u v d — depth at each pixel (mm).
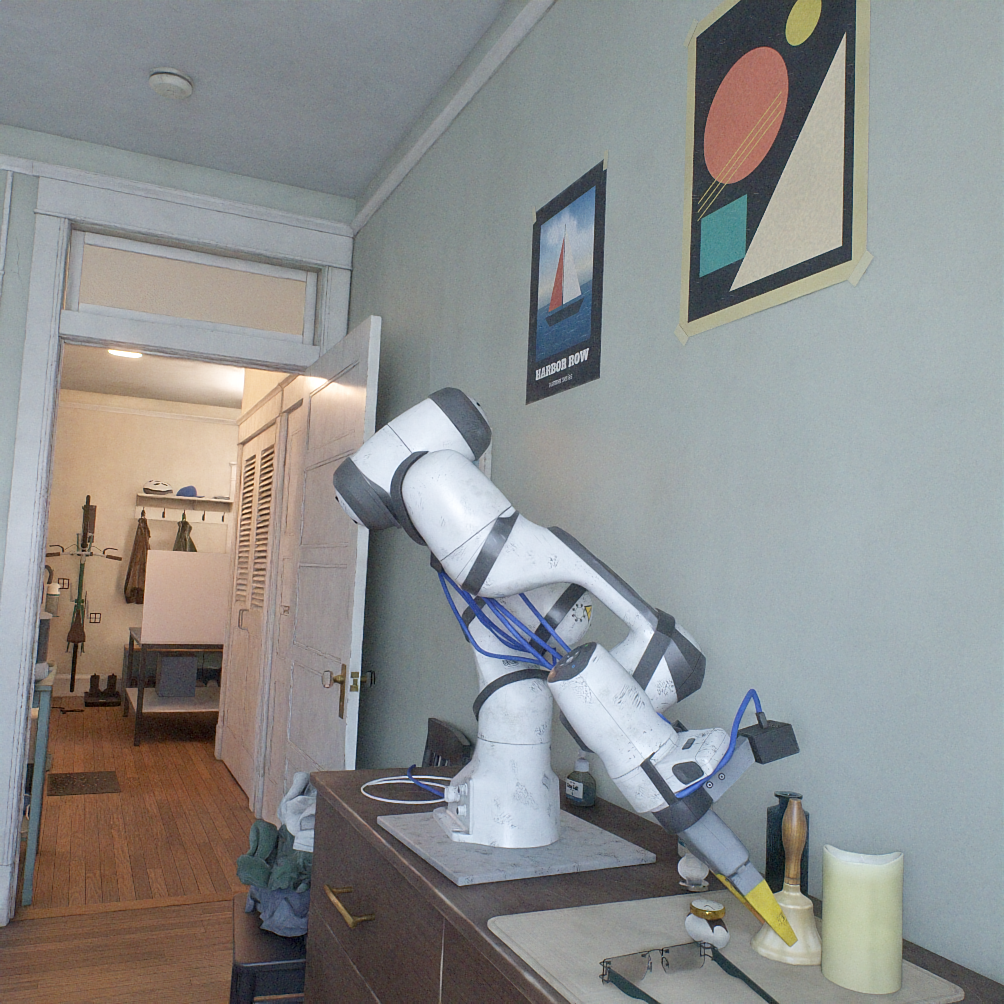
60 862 3796
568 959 947
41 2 2546
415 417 1160
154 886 3568
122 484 8588
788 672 1296
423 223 2960
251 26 2612
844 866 918
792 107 1378
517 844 1299
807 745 1252
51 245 3302
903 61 1191
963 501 1059
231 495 8968
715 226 1530
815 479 1277
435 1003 1152
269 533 4881
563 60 2111
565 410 1969
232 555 6024
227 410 9018
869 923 903
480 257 2486
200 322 3574
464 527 1061
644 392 1691
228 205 3545
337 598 2957
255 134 3267
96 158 3399
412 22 2557
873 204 1219
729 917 1089
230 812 4680
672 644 1071
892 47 1210
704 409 1521
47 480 3271
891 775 1121
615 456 1767
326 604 3081
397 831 1358
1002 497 1014
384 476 1134
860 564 1191
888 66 1213
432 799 1608
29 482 3230
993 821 994
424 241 2936
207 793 5043
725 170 1517
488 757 1337
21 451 3225
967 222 1083
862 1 1264
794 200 1358
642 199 1750
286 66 2813
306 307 3749
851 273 1242
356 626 2756
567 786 1629
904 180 1174
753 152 1454
